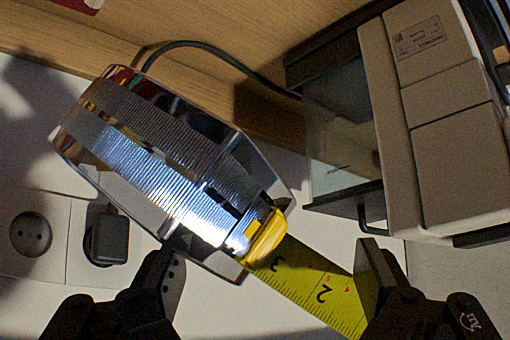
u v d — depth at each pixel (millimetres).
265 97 525
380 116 309
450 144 255
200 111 101
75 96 352
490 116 233
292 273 164
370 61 328
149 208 93
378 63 321
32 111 315
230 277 114
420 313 101
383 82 313
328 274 161
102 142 102
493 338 84
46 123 323
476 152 238
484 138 235
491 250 604
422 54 287
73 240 306
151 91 106
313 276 162
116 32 377
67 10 332
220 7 353
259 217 116
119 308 106
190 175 95
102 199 347
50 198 301
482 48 273
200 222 96
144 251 363
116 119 104
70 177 329
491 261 599
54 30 330
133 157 99
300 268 164
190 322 374
